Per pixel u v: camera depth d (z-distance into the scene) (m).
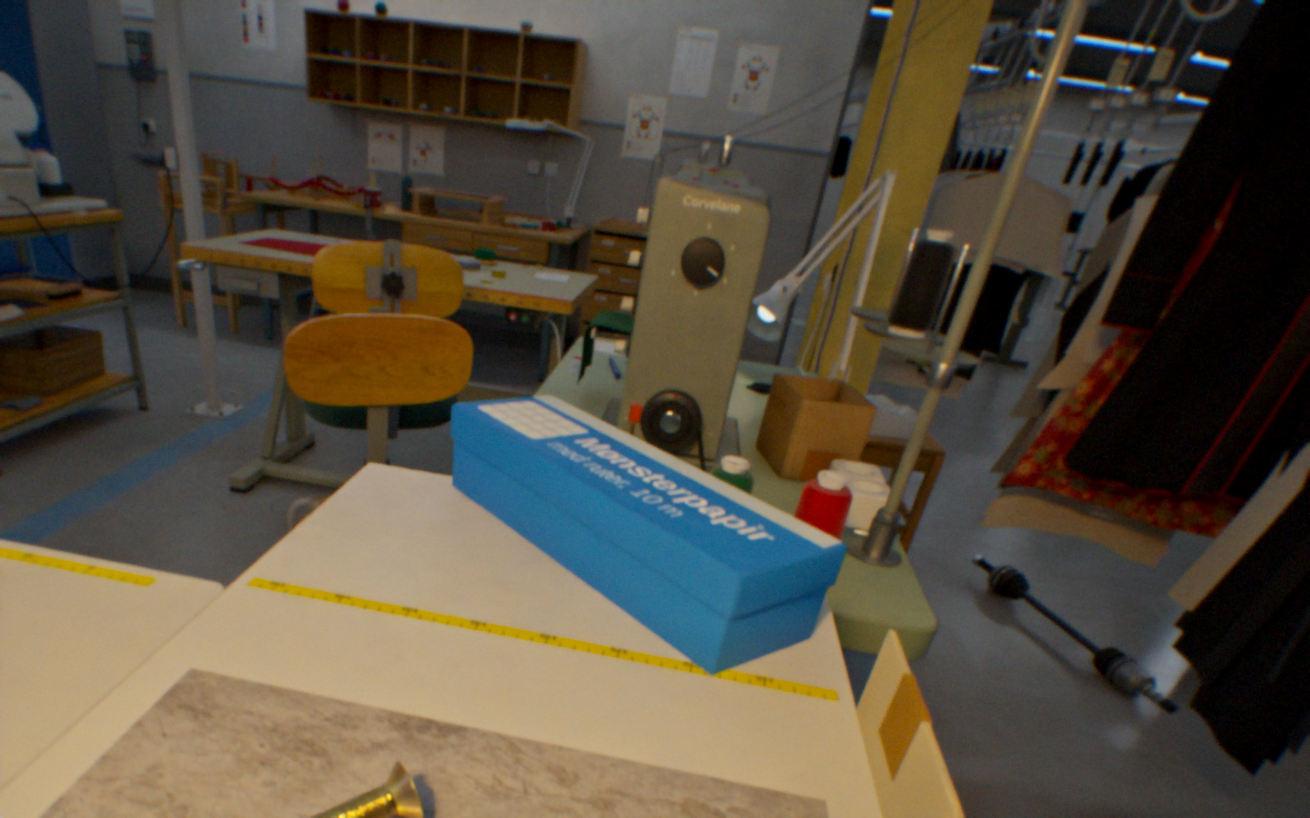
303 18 4.333
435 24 3.998
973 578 2.822
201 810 0.373
